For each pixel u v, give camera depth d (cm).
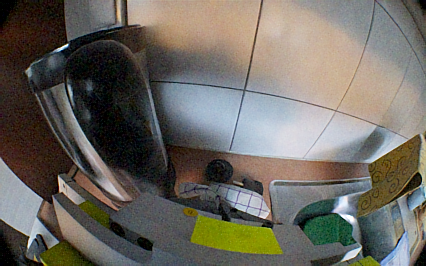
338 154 30.8
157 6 13.9
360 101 19.4
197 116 26.7
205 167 29.2
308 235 27.1
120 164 5.6
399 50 8.6
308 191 25.6
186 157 30.6
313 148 29.9
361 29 10.8
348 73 16.7
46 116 5.8
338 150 29.7
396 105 16.6
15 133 6.9
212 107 25.1
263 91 22.0
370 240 17.5
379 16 7.2
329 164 31.9
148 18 15.0
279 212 22.3
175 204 6.3
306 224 29.5
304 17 13.1
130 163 6.0
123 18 14.1
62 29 12.3
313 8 11.8
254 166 30.4
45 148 14.8
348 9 9.7
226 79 21.2
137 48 9.3
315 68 17.8
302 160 32.6
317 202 24.4
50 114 5.8
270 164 31.1
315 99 21.4
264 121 26.0
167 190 10.5
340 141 27.5
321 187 26.2
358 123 23.1
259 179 28.0
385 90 15.8
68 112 6.5
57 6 7.7
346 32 12.4
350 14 10.1
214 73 20.7
